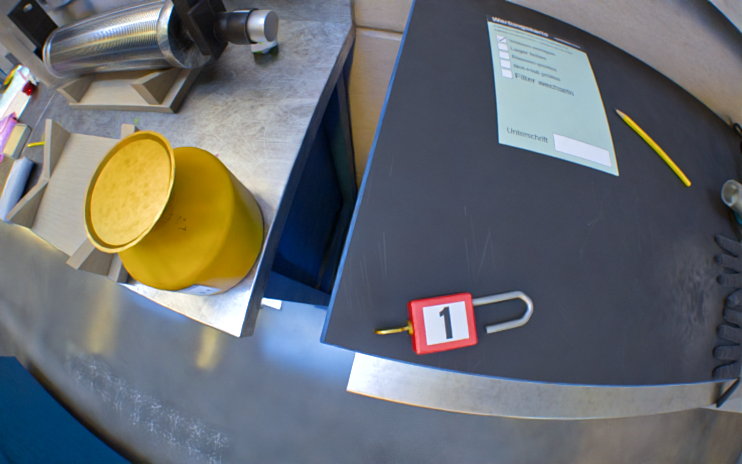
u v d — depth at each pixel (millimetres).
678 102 277
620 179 241
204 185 248
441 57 285
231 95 402
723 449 681
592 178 242
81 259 266
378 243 231
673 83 289
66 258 1273
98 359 1112
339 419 1054
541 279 218
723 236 209
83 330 1155
